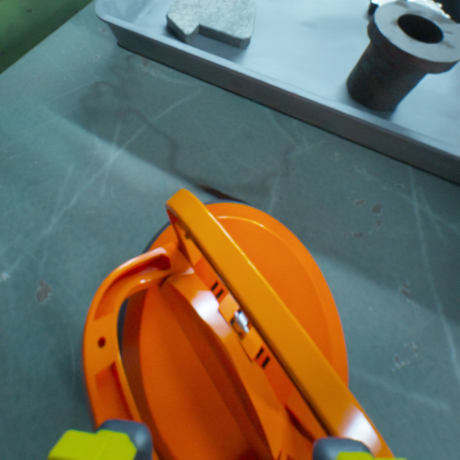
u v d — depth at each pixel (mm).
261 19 330
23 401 143
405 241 192
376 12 224
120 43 291
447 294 175
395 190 213
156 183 213
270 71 280
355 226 197
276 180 216
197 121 247
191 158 225
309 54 296
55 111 250
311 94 210
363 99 253
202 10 312
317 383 86
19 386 147
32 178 213
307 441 120
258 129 243
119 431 68
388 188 214
